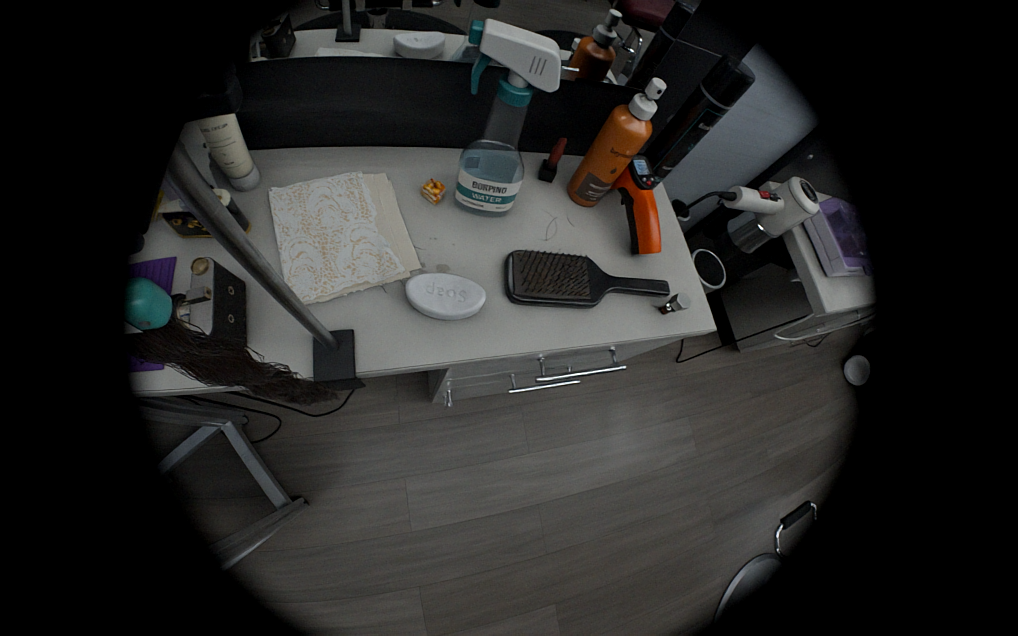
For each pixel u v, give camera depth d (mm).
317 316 366
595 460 1251
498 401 1239
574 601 1062
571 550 1121
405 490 1069
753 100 491
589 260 460
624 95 440
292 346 349
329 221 393
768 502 1364
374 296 389
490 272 436
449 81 386
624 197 482
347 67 341
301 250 375
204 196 115
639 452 1302
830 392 1696
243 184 380
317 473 1021
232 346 115
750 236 671
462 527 1070
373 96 385
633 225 476
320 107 382
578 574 1097
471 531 1072
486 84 398
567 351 439
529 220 478
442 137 470
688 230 941
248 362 129
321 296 371
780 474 1428
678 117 404
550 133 495
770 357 1645
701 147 603
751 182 729
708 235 882
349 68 343
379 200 425
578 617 1045
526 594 1039
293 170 417
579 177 474
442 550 1032
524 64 271
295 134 411
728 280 1429
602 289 449
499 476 1153
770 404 1545
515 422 1229
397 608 940
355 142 448
